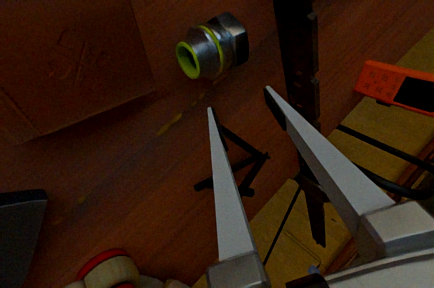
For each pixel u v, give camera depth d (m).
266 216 2.391
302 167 0.558
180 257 0.417
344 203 0.098
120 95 0.192
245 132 0.371
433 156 2.499
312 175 0.550
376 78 0.518
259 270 0.082
